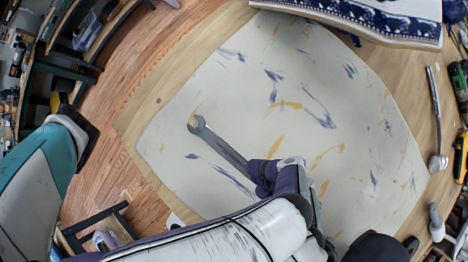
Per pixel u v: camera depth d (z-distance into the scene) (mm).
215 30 237
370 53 202
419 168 185
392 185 198
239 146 234
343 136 214
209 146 240
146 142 254
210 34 239
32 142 60
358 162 210
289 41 222
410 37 59
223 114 236
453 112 155
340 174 215
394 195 197
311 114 220
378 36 79
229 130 235
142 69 1201
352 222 210
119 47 1249
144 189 1210
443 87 163
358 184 210
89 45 1006
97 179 1306
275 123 227
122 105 1233
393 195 197
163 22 1177
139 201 1223
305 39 218
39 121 1095
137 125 258
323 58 215
